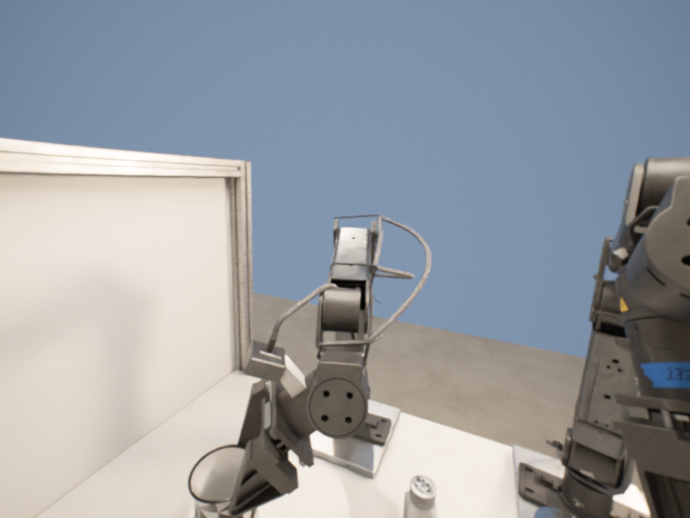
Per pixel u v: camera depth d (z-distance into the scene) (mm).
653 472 192
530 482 606
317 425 322
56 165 483
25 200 488
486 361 2439
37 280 512
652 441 195
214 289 852
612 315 438
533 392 2097
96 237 579
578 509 554
